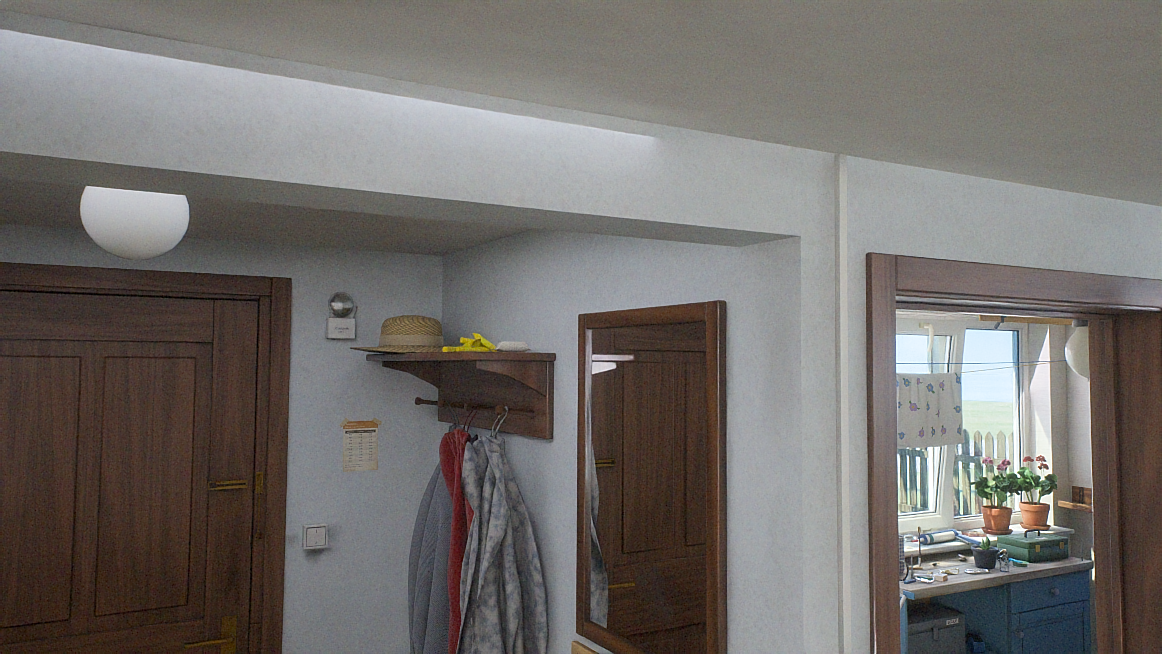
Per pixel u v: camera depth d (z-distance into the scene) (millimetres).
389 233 2324
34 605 2230
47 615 2243
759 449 1453
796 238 1392
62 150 898
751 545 1464
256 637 2473
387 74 1054
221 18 891
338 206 1154
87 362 2310
